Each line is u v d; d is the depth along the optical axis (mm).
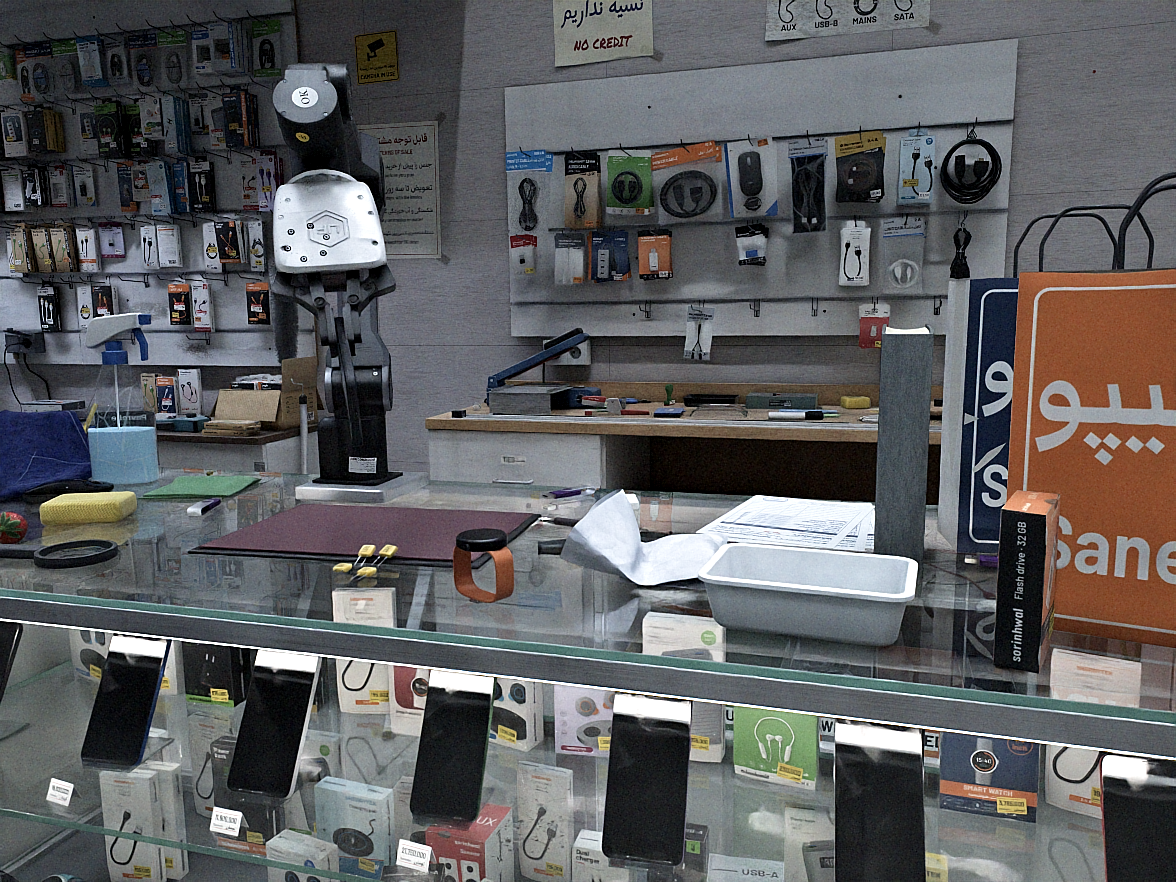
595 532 827
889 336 739
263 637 760
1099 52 2286
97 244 3242
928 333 775
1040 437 682
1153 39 2249
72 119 3214
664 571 817
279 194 865
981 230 2395
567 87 2669
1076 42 2298
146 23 3067
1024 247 2399
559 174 2714
